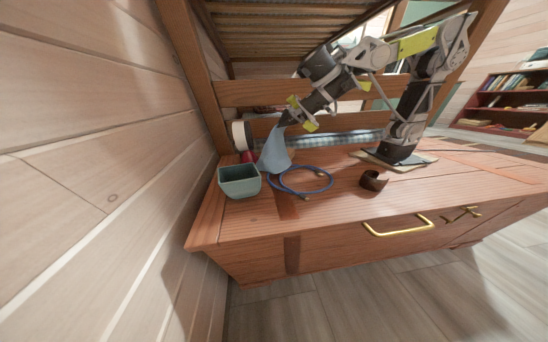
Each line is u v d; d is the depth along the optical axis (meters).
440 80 0.346
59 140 0.164
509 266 0.564
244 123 0.403
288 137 0.821
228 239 0.257
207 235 0.266
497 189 0.347
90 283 0.157
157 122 0.320
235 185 0.301
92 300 0.156
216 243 0.254
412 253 0.568
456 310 0.460
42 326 0.122
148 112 0.297
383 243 0.436
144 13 0.348
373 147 0.590
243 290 0.532
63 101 0.164
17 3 0.142
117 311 0.181
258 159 0.472
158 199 0.279
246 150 0.456
